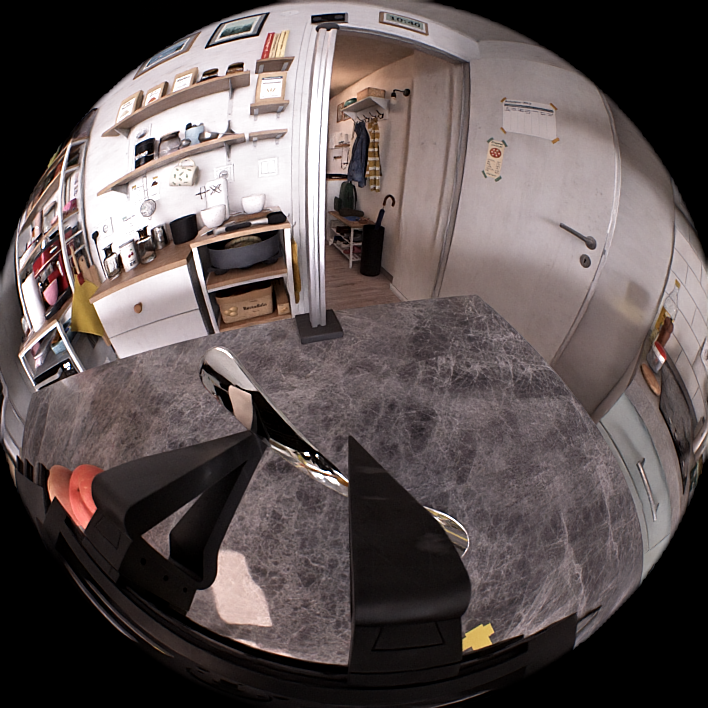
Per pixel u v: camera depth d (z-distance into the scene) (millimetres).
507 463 225
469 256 1162
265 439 89
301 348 341
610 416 308
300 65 411
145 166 406
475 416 271
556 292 740
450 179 1105
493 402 287
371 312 412
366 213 2445
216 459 68
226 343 341
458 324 405
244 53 249
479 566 146
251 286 878
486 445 243
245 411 86
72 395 221
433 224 1433
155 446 210
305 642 92
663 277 257
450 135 959
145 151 385
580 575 93
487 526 176
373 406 279
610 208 357
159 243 661
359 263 2609
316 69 115
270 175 780
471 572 143
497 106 529
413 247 1721
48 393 197
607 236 433
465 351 355
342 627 109
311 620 112
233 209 825
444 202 1227
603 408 434
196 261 588
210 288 664
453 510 192
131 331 616
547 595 94
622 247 433
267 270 718
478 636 83
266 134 562
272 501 193
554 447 233
